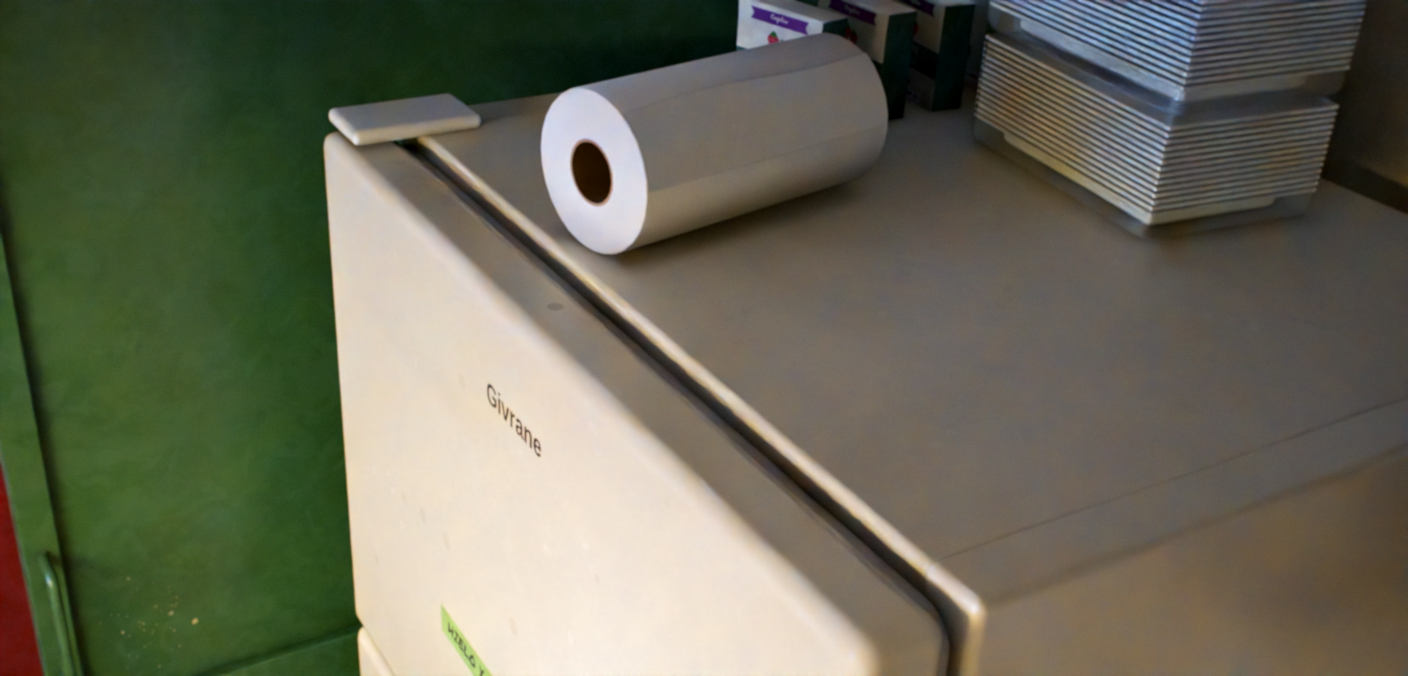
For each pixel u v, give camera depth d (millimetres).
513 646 1033
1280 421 841
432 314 1031
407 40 1366
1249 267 1021
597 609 892
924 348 894
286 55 1313
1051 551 721
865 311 933
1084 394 856
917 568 715
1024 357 891
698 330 899
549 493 918
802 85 1008
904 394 845
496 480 992
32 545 1380
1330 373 894
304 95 1337
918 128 1226
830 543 724
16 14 1186
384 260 1095
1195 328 936
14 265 1272
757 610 724
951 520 739
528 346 899
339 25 1326
